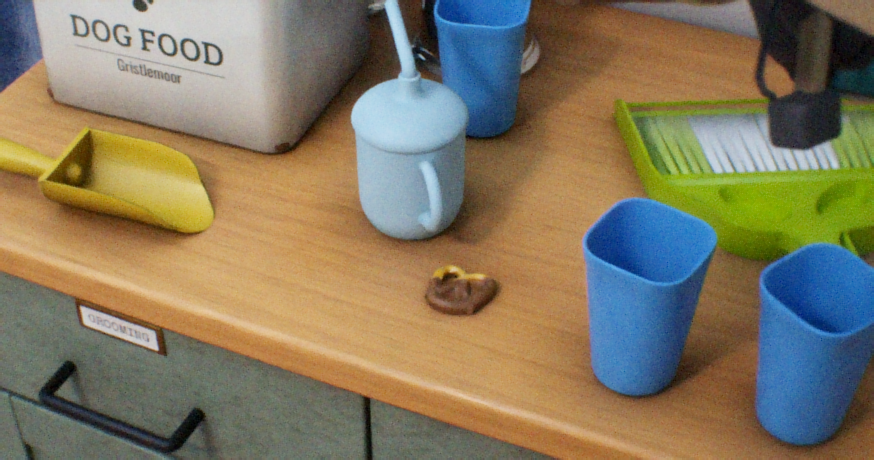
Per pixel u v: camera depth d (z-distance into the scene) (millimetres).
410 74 846
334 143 987
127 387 966
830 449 740
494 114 967
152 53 963
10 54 1382
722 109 1006
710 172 935
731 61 1060
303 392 877
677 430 758
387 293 858
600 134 986
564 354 810
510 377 796
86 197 898
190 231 905
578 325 829
